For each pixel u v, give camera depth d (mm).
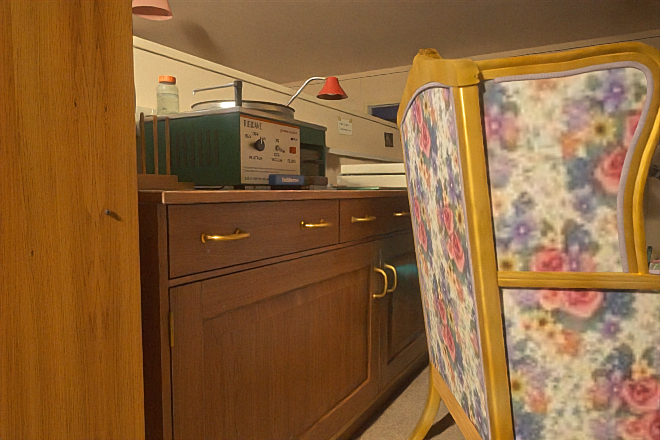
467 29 4797
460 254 911
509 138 800
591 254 805
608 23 4612
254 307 957
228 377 887
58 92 561
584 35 4972
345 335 1311
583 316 820
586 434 835
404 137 1302
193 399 808
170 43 5290
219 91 1614
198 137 1134
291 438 1099
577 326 822
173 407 770
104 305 627
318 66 6263
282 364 1044
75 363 594
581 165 794
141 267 757
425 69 961
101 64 608
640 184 782
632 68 777
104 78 613
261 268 961
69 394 589
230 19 4534
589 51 772
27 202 536
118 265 643
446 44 5296
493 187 810
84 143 593
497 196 811
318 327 1177
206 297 826
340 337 1285
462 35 4984
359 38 5094
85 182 596
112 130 626
